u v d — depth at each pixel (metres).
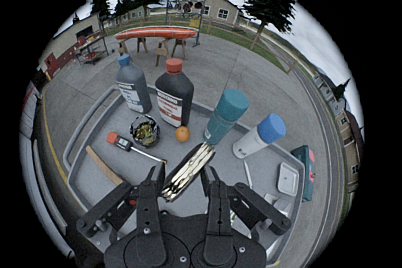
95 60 2.019
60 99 1.238
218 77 1.829
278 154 0.387
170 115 0.315
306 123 1.904
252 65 2.521
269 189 0.322
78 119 1.129
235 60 2.410
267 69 2.739
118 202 0.053
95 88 1.434
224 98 0.196
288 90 2.425
